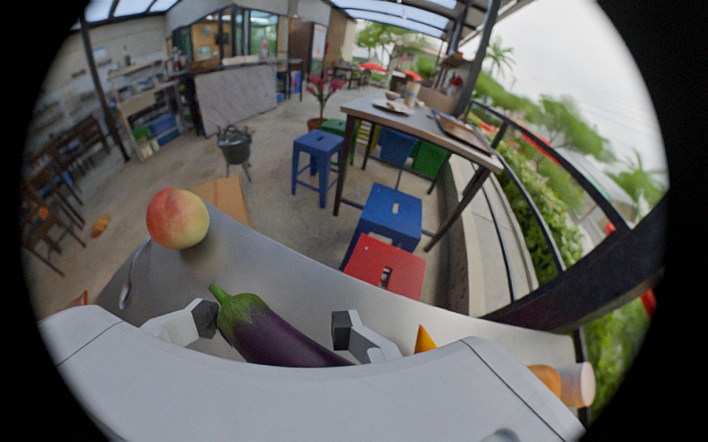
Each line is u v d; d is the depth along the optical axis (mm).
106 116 834
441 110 1810
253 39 5321
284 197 1319
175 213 138
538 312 236
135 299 110
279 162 1638
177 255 168
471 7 1535
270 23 4687
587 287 129
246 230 216
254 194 1296
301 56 5541
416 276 526
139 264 140
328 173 1127
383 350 59
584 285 138
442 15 2527
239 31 4535
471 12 1792
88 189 889
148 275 137
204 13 1845
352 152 1655
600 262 114
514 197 1743
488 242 1295
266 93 2493
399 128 680
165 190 144
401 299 182
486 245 1266
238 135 1184
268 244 208
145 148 1384
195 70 1371
